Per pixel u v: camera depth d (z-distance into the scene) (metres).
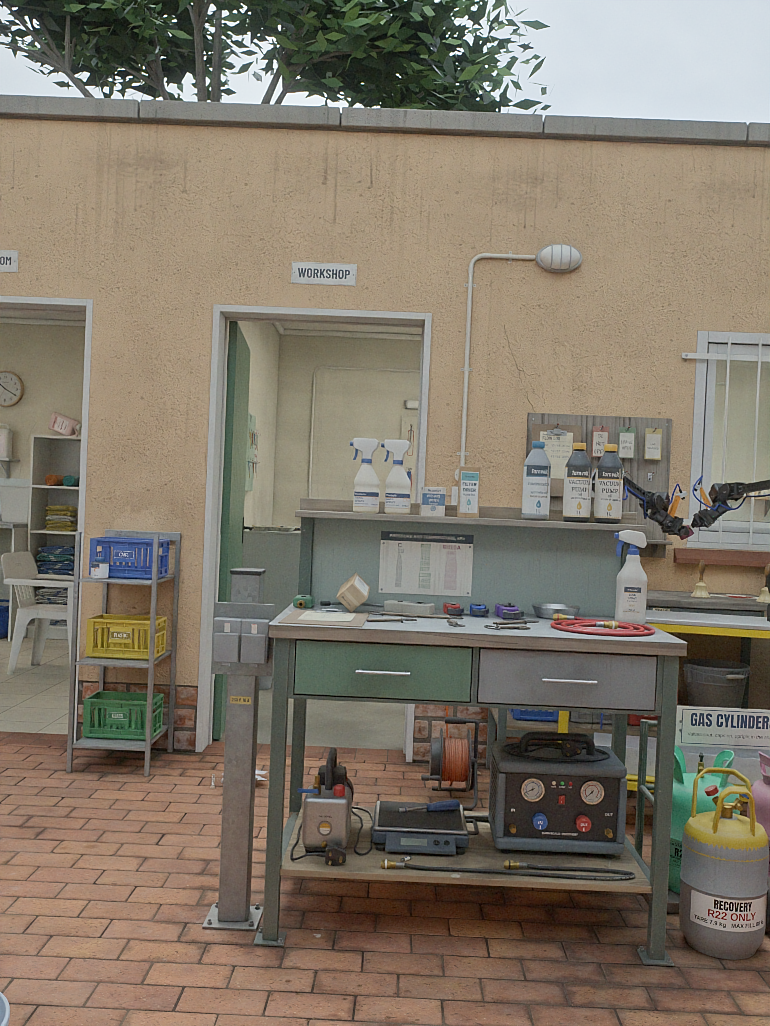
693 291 4.524
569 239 4.529
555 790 2.837
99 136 4.555
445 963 2.578
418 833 2.854
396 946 2.665
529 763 2.830
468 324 4.521
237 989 2.399
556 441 4.490
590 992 2.456
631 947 2.723
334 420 8.176
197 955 2.564
